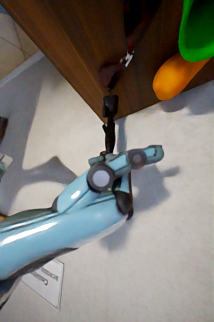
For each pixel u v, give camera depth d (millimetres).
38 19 118
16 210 438
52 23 121
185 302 153
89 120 389
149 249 197
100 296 237
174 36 129
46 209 64
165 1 104
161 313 168
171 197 192
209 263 146
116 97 226
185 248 165
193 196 172
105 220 53
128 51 146
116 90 212
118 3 106
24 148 535
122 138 297
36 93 635
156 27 122
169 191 196
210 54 85
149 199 216
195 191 172
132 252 216
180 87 149
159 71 152
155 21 117
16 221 57
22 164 506
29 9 111
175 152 202
